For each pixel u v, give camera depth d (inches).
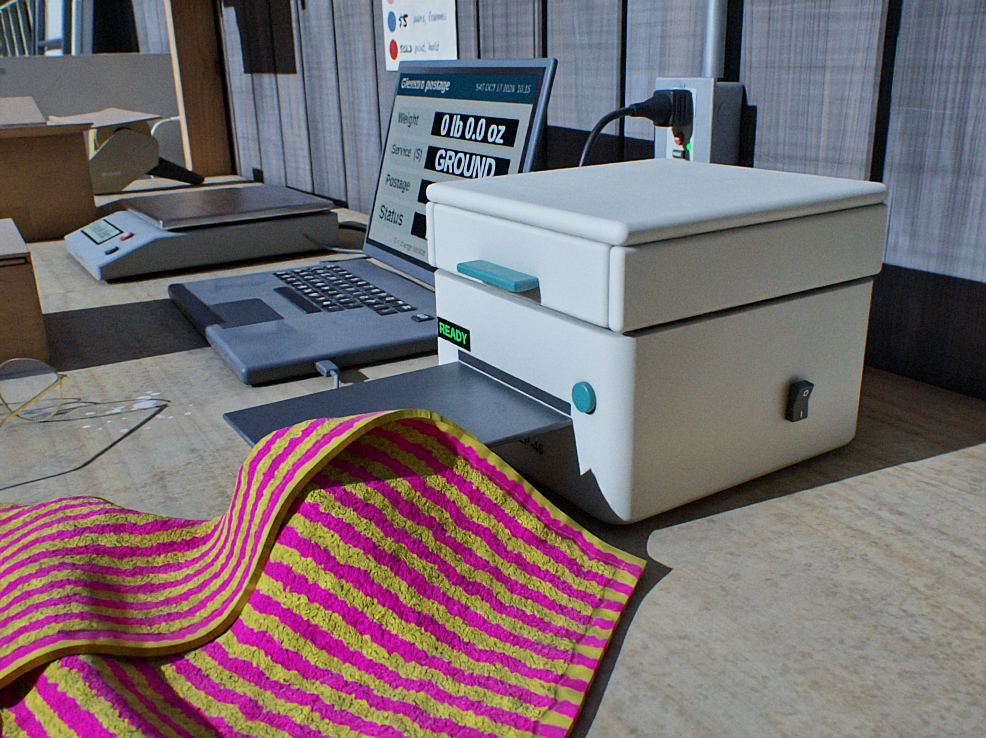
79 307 37.47
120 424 25.22
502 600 15.79
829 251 19.61
